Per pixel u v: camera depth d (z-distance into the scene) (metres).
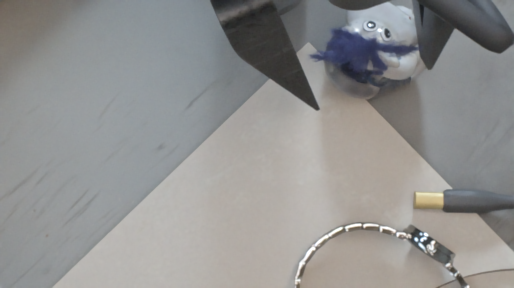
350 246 0.505
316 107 0.441
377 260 0.504
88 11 0.514
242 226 0.504
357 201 0.507
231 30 0.382
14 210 0.504
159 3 0.515
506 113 0.514
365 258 0.504
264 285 0.502
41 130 0.508
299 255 0.504
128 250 0.502
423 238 0.481
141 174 0.507
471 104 0.514
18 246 0.503
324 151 0.509
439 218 0.507
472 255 0.506
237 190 0.506
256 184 0.506
